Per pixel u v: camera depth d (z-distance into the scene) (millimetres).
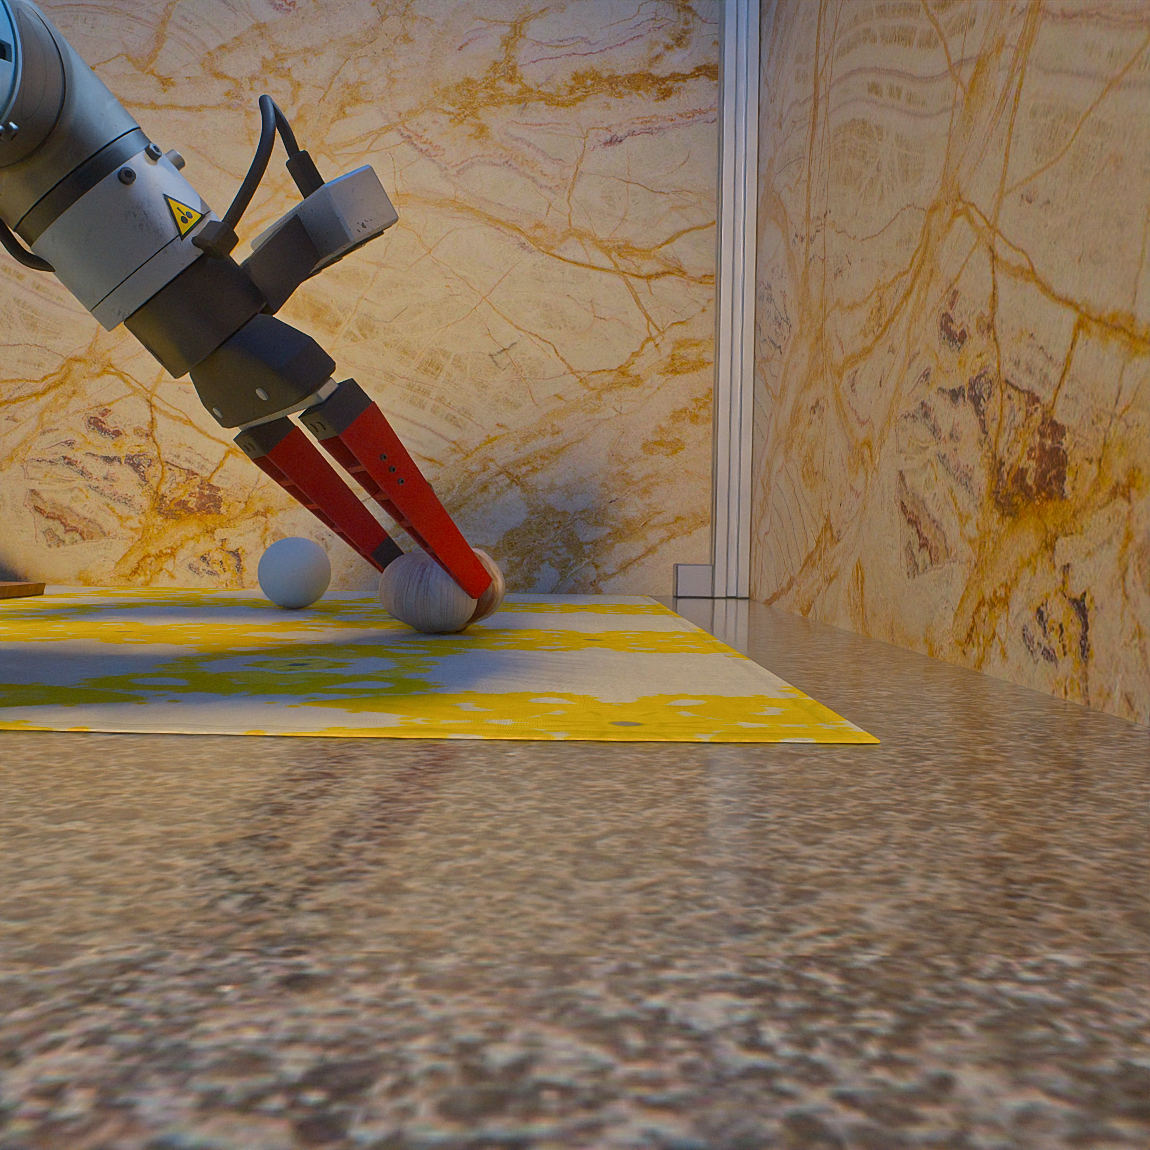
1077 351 313
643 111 864
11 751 216
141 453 867
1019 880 145
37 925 121
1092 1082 89
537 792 192
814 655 434
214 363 419
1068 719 281
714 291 869
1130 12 282
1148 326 274
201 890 135
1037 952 119
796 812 181
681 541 878
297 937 120
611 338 871
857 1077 90
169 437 867
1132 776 212
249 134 858
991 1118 84
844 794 194
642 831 168
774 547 757
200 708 270
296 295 864
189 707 272
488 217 865
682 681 340
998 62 371
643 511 877
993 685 349
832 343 602
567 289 868
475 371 869
